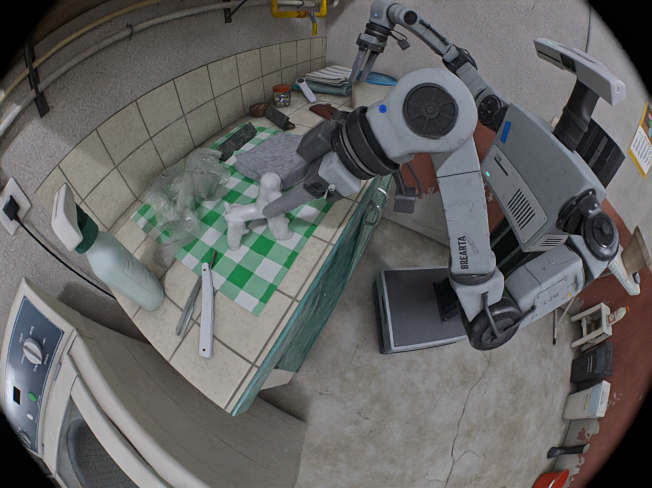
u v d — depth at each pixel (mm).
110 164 323
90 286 359
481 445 674
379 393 934
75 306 314
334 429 831
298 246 365
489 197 1001
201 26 323
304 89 685
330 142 194
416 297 976
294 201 251
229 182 451
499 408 791
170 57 318
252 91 617
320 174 195
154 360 457
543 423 614
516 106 279
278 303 311
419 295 982
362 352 1058
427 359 1023
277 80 688
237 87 554
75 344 207
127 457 118
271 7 408
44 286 215
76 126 205
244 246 362
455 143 131
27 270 163
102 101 235
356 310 1187
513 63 452
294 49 656
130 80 268
